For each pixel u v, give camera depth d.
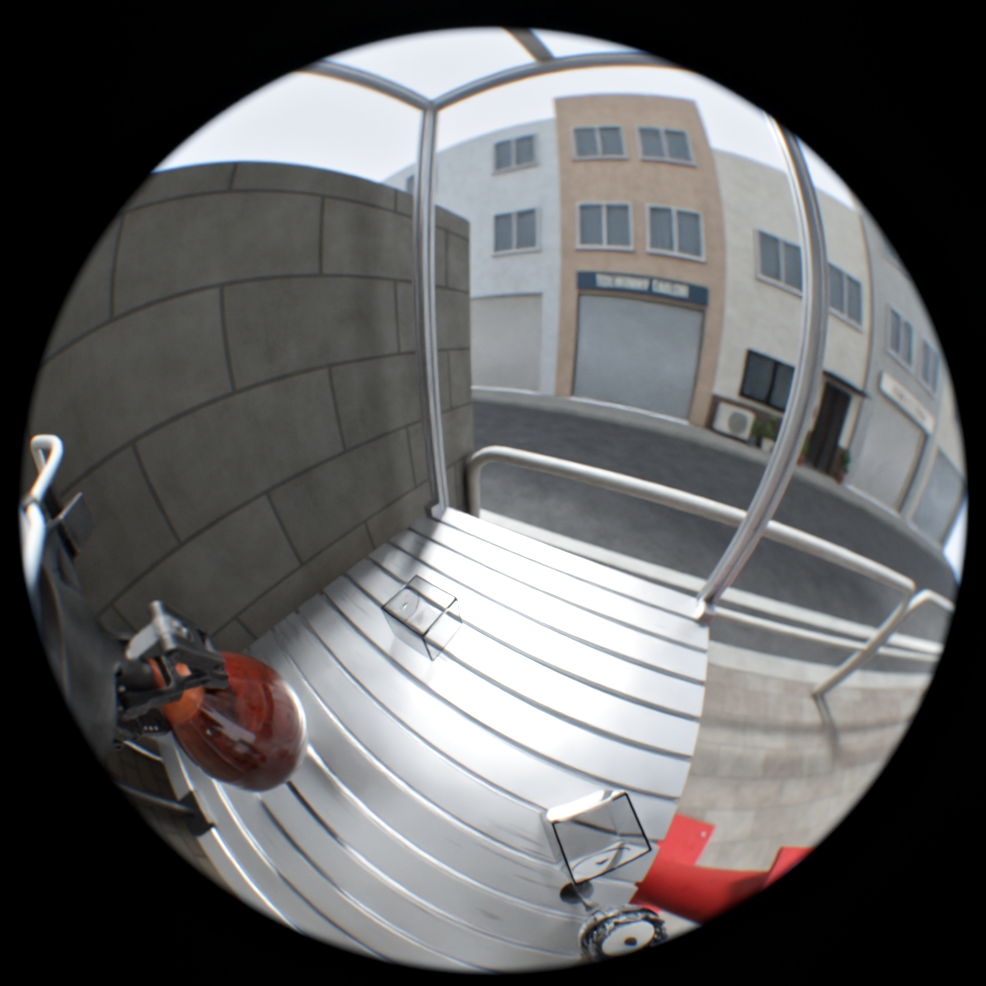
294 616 0.371
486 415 4.811
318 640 0.352
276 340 0.318
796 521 1.950
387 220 0.367
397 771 0.199
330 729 0.228
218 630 0.312
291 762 0.108
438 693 0.296
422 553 0.528
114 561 0.123
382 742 0.229
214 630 0.304
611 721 0.251
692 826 0.289
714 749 0.539
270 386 0.342
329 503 0.529
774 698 0.602
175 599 0.232
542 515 2.159
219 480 0.302
